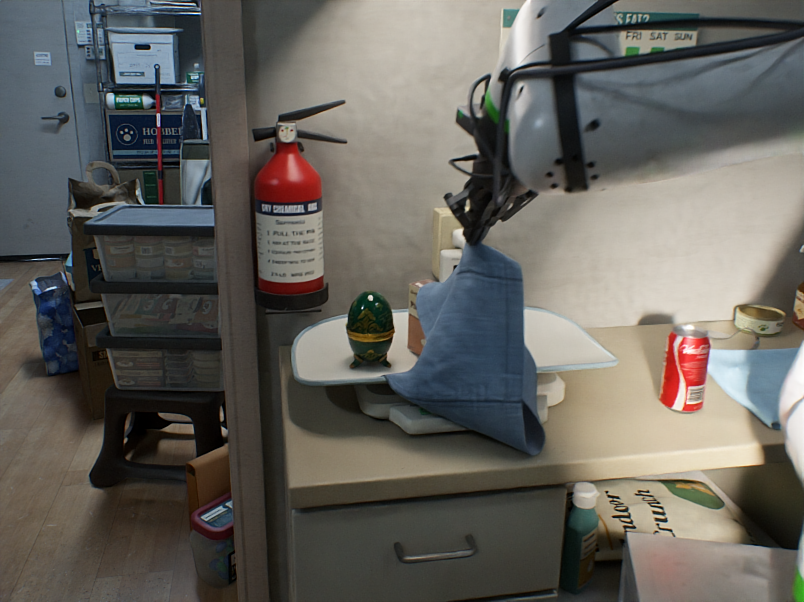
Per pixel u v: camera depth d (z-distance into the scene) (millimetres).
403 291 1374
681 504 1278
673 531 1229
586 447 1010
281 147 1180
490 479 959
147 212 2351
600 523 1242
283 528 1473
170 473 2328
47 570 1964
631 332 1430
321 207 1219
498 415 966
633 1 1296
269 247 1195
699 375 1084
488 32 1266
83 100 4556
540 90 626
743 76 577
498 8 1258
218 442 2337
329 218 1309
